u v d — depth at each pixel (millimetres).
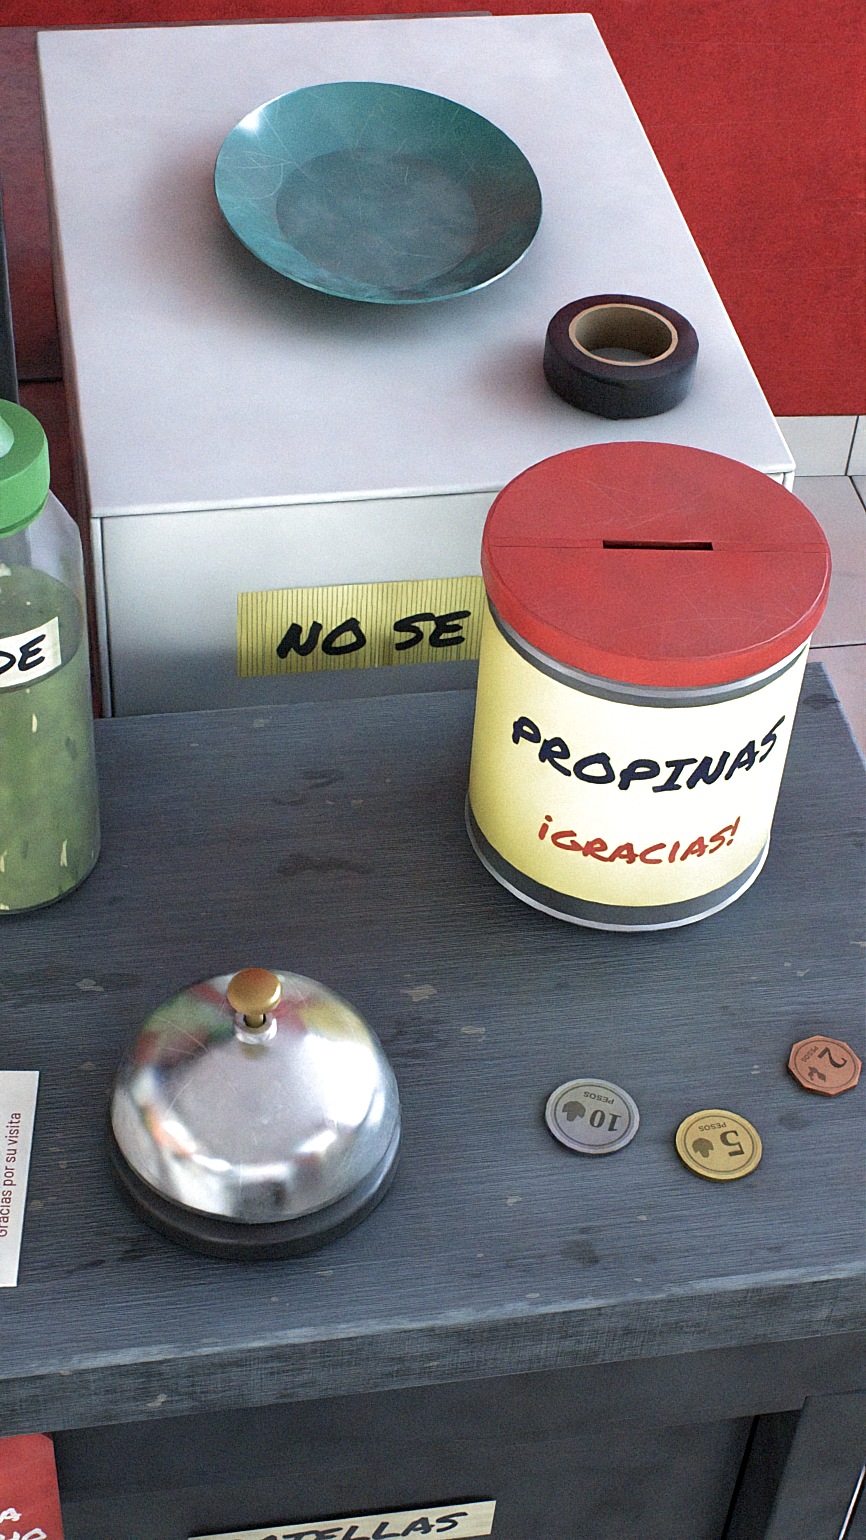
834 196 2403
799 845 800
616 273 934
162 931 758
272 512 826
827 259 2454
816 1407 799
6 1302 659
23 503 661
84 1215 680
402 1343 667
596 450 752
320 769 814
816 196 2400
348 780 811
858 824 808
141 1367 653
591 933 767
